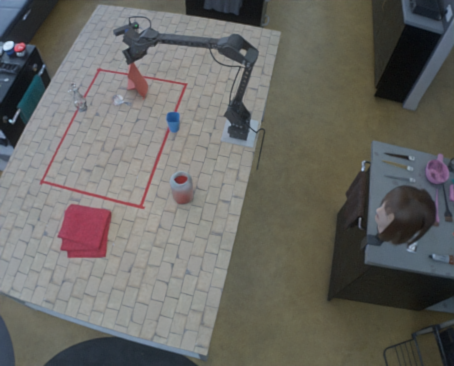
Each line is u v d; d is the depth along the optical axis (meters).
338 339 2.393
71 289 1.622
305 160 2.983
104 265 1.678
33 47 2.323
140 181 1.867
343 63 3.463
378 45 3.300
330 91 3.302
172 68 2.192
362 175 2.049
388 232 1.469
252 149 1.964
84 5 3.760
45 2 3.435
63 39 3.526
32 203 1.797
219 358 2.331
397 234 1.443
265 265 2.611
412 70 2.931
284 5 3.808
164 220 1.782
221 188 1.863
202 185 1.867
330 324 2.438
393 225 1.416
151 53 2.244
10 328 2.341
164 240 1.740
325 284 2.559
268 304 2.493
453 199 1.836
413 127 3.168
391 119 3.195
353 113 3.205
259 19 2.974
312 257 2.643
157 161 1.918
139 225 1.768
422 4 2.514
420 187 1.885
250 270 2.593
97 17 2.392
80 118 2.024
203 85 2.140
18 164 1.890
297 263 2.622
